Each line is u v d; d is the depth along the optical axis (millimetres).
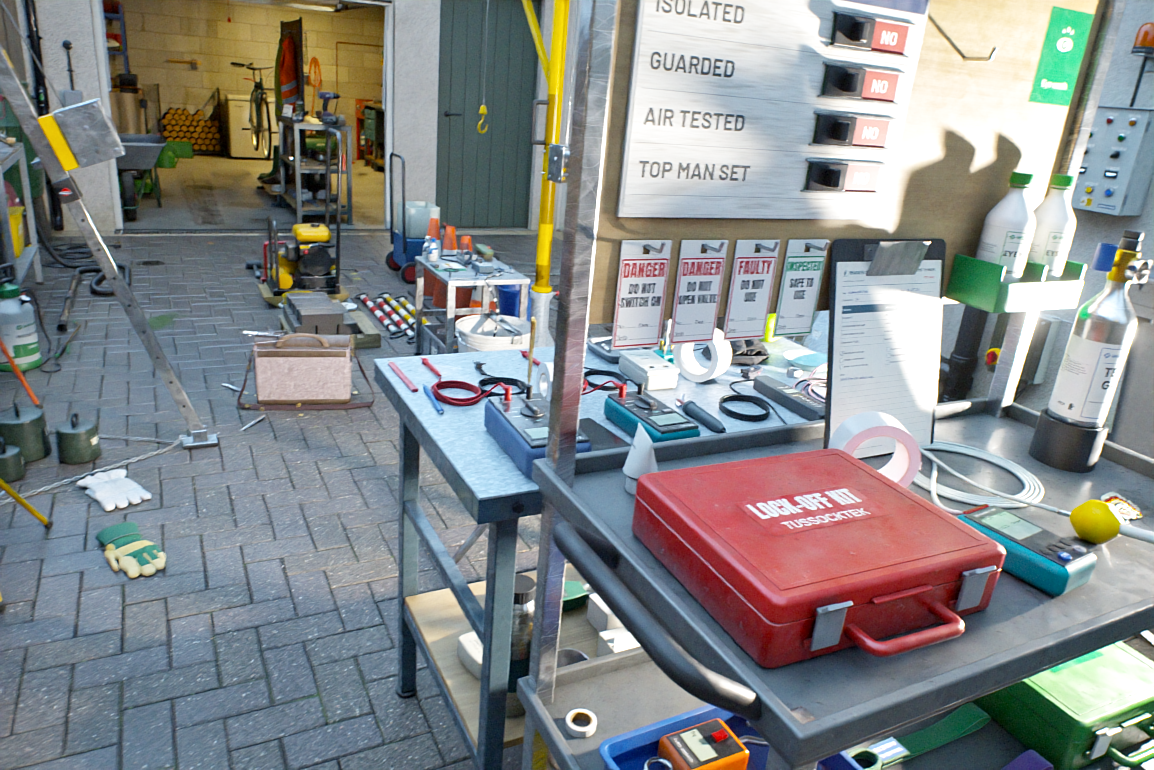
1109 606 873
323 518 2549
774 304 1099
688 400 1459
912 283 1183
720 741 1057
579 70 863
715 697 627
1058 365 3627
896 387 1199
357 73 12165
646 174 932
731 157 976
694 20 891
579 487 1032
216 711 1758
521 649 1390
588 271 933
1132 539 1024
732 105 951
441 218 7527
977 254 1217
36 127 2389
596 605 1691
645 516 898
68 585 2124
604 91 864
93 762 1602
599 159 890
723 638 767
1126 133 3132
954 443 1265
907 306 1185
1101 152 3222
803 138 1015
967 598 800
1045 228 1216
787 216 1048
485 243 7044
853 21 978
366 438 3126
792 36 955
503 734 1333
